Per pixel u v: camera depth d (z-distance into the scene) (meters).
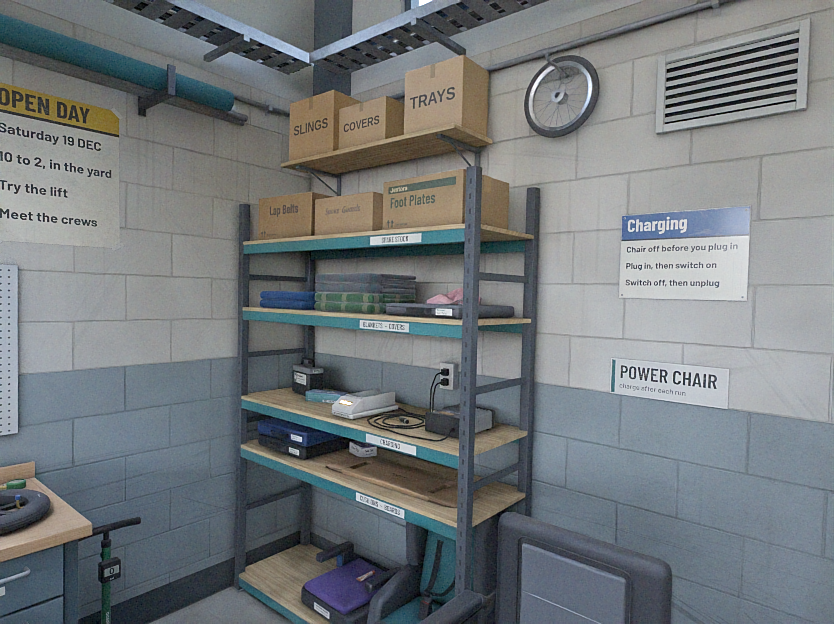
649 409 1.867
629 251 1.903
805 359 1.580
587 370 2.010
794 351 1.597
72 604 1.663
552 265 2.098
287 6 2.982
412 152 2.380
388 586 2.231
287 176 2.932
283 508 3.001
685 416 1.793
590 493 2.008
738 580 1.697
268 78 2.907
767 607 1.647
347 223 2.247
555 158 2.085
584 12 2.086
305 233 2.429
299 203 2.451
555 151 2.085
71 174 2.136
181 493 2.541
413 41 2.390
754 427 1.665
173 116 2.440
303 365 2.769
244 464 2.718
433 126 2.158
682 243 1.790
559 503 2.089
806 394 1.579
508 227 2.224
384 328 2.039
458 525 1.821
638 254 1.883
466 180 1.786
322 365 3.005
